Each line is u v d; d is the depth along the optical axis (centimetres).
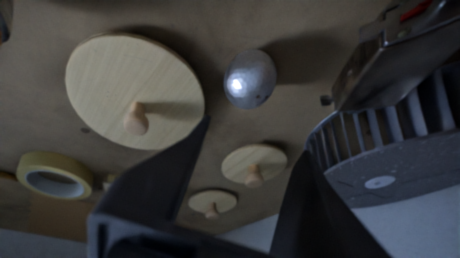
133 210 7.1
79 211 52.6
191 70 21.5
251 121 28.4
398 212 36.2
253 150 31.0
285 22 19.4
